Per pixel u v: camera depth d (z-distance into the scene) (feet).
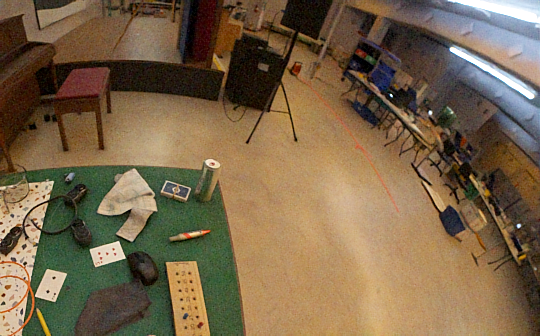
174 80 6.472
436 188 7.214
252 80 5.782
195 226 2.365
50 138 6.197
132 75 6.443
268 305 4.669
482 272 5.517
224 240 2.322
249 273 4.860
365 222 5.470
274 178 5.734
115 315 2.070
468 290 5.036
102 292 2.165
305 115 7.292
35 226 2.344
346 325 4.552
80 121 6.447
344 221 5.410
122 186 2.465
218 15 3.594
